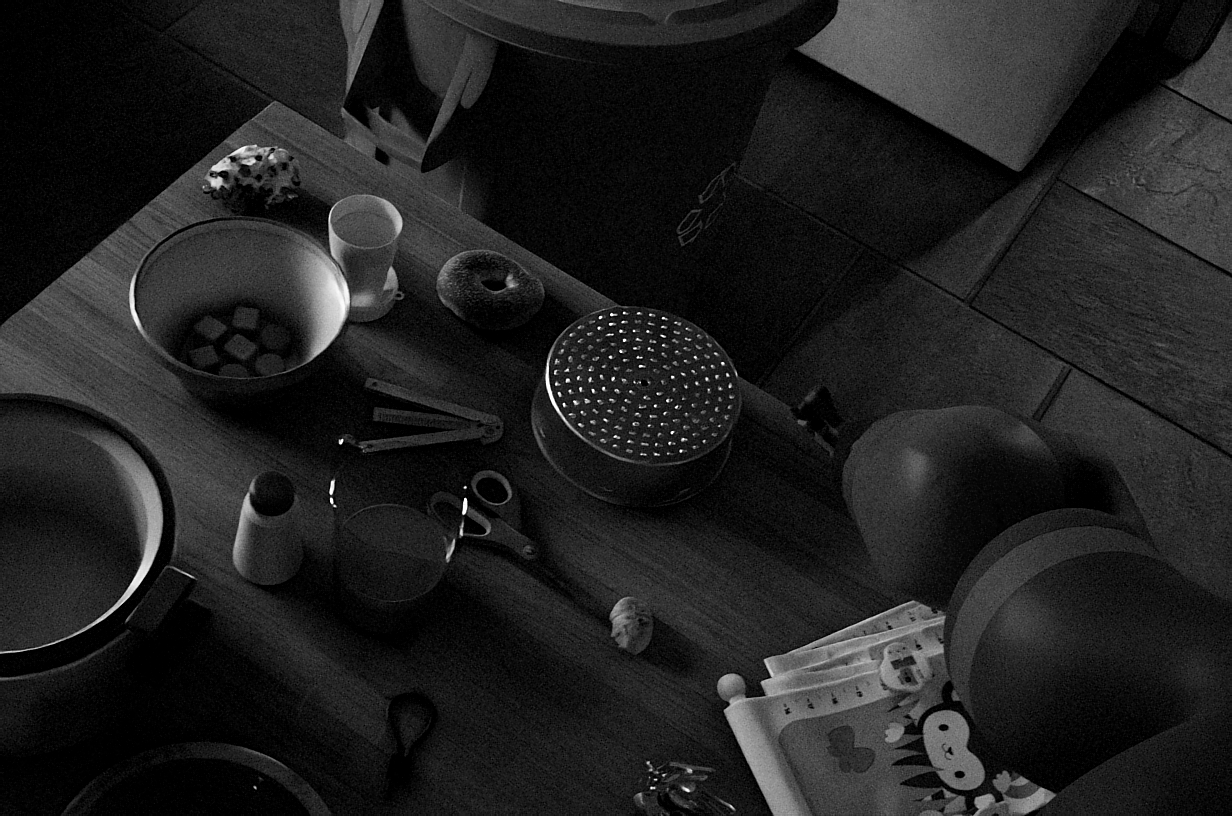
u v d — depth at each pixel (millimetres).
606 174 2452
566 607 1678
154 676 1439
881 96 3488
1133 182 3565
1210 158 3651
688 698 1643
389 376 1803
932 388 3149
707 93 2387
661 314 1825
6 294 2923
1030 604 943
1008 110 3350
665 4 2302
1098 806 787
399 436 1761
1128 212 3510
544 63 2292
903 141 3519
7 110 3161
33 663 1375
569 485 1762
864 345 3181
